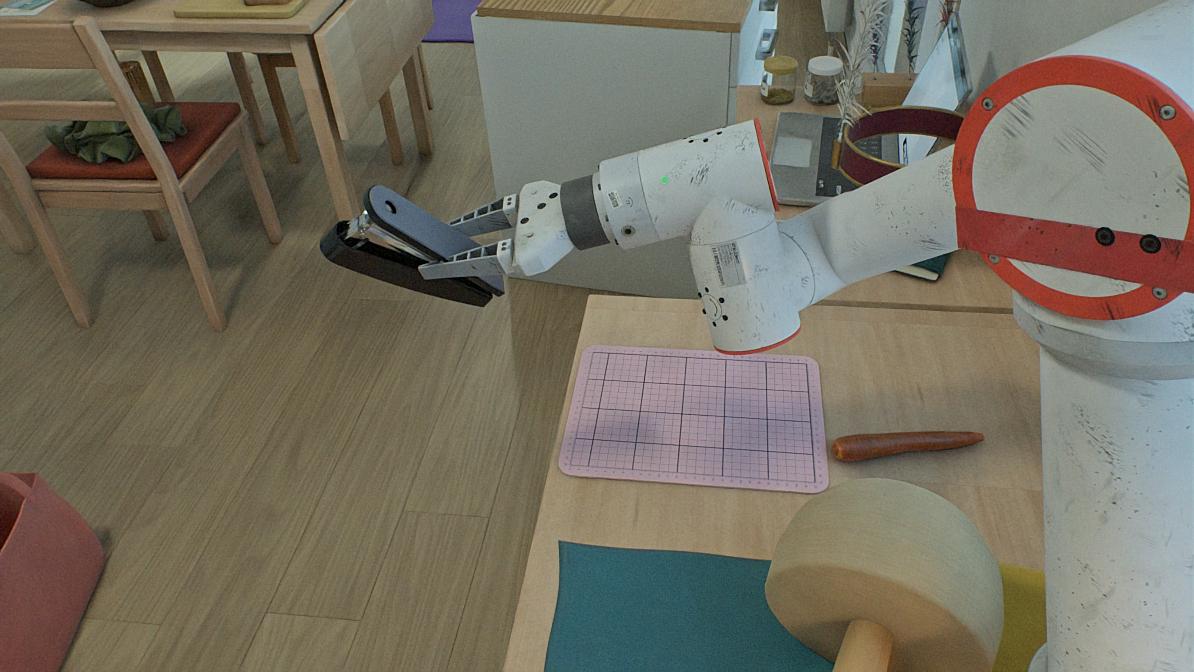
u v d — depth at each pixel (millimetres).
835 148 1204
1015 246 408
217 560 1822
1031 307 424
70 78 3741
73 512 1736
